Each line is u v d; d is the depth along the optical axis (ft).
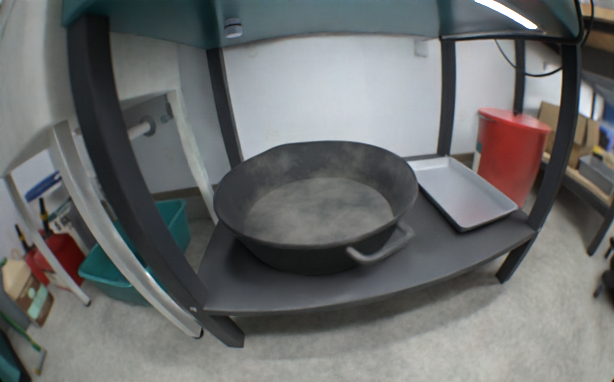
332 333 1.261
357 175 1.863
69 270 1.312
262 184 1.832
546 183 0.796
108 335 1.001
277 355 1.130
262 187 1.829
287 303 0.909
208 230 2.495
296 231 1.376
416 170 1.921
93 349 0.787
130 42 0.819
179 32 0.868
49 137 0.427
